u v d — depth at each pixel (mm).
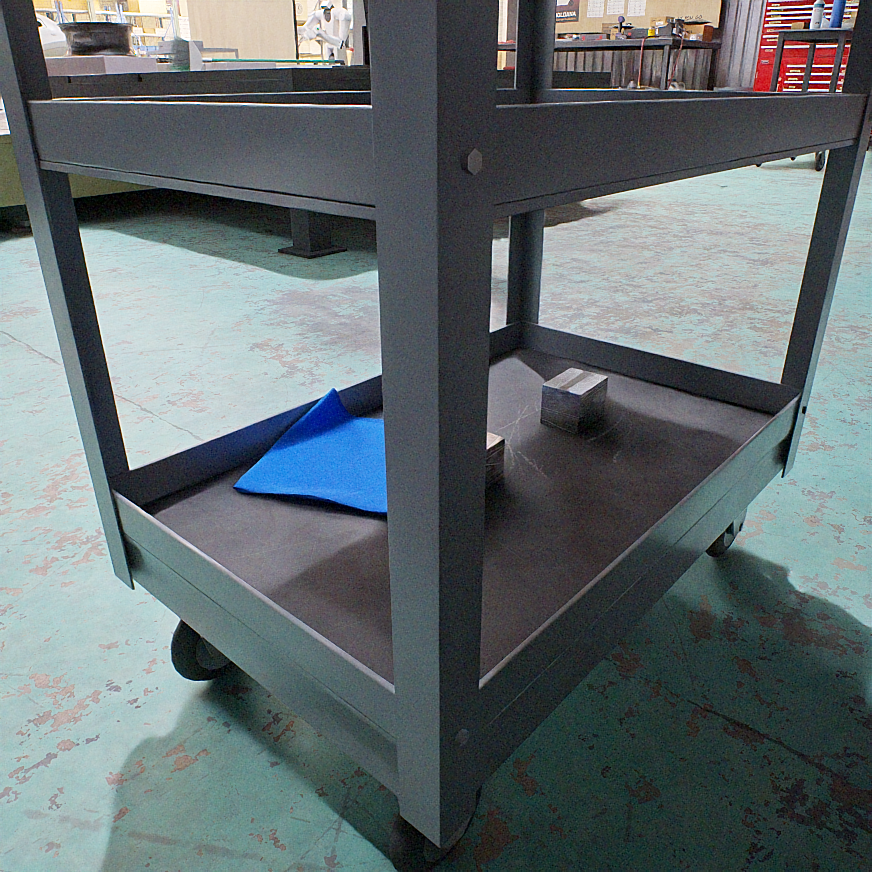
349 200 319
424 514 353
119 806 630
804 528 1020
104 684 759
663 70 7008
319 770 664
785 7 6672
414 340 317
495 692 455
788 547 979
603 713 724
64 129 477
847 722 709
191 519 678
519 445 813
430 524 352
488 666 507
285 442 799
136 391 1479
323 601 571
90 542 995
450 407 327
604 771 662
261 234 2980
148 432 1306
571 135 341
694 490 646
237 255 2625
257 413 1379
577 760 673
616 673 773
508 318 1082
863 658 789
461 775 447
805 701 735
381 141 291
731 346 1717
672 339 1763
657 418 876
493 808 629
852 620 845
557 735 700
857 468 1177
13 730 703
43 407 1408
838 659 788
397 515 367
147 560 658
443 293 301
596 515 682
